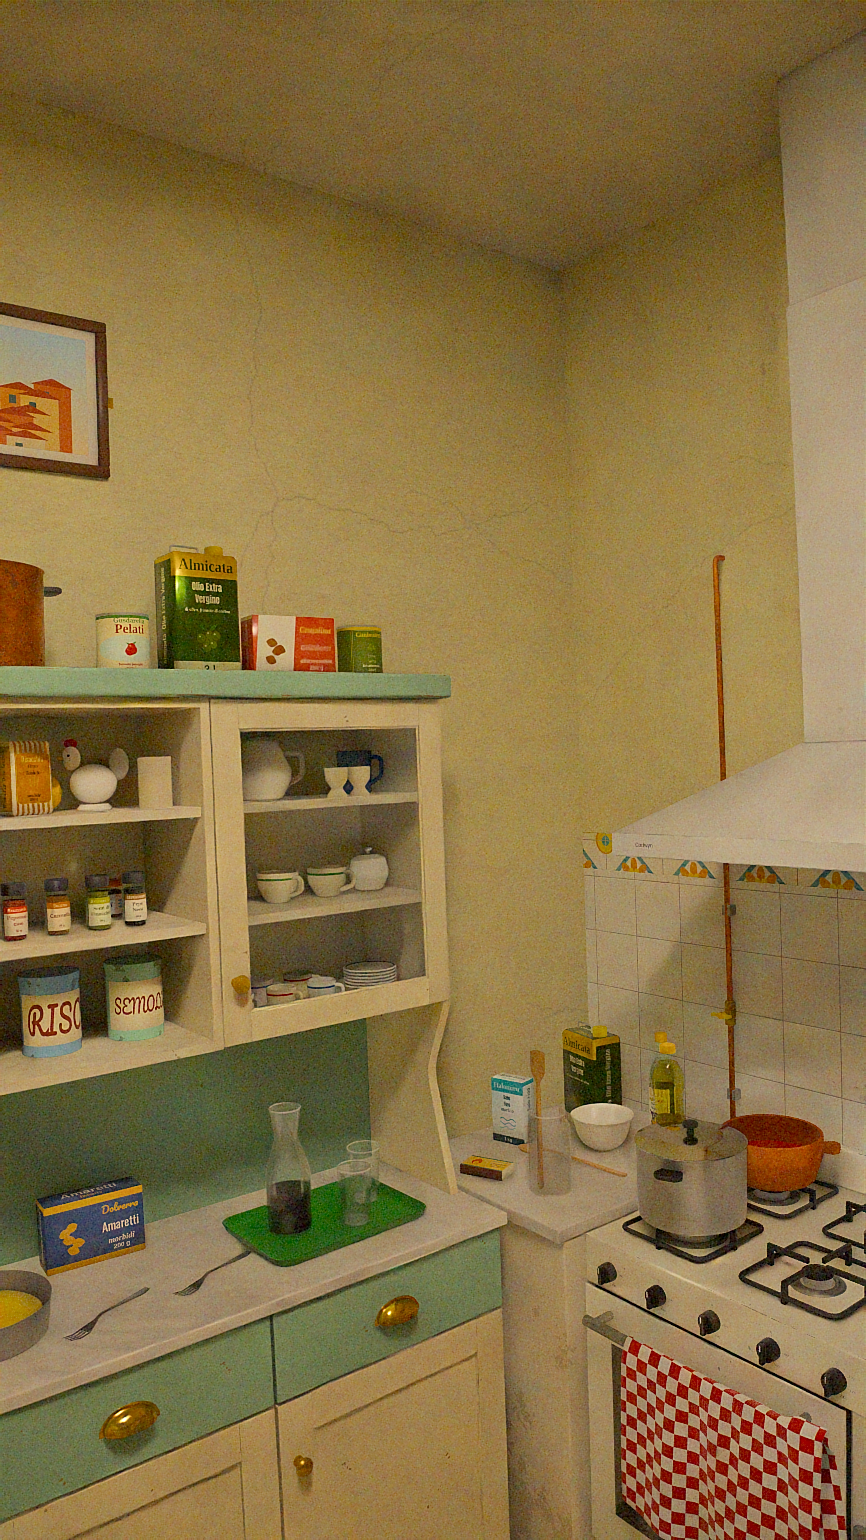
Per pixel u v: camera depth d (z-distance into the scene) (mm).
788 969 2427
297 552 2416
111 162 2153
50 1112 2044
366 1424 1964
